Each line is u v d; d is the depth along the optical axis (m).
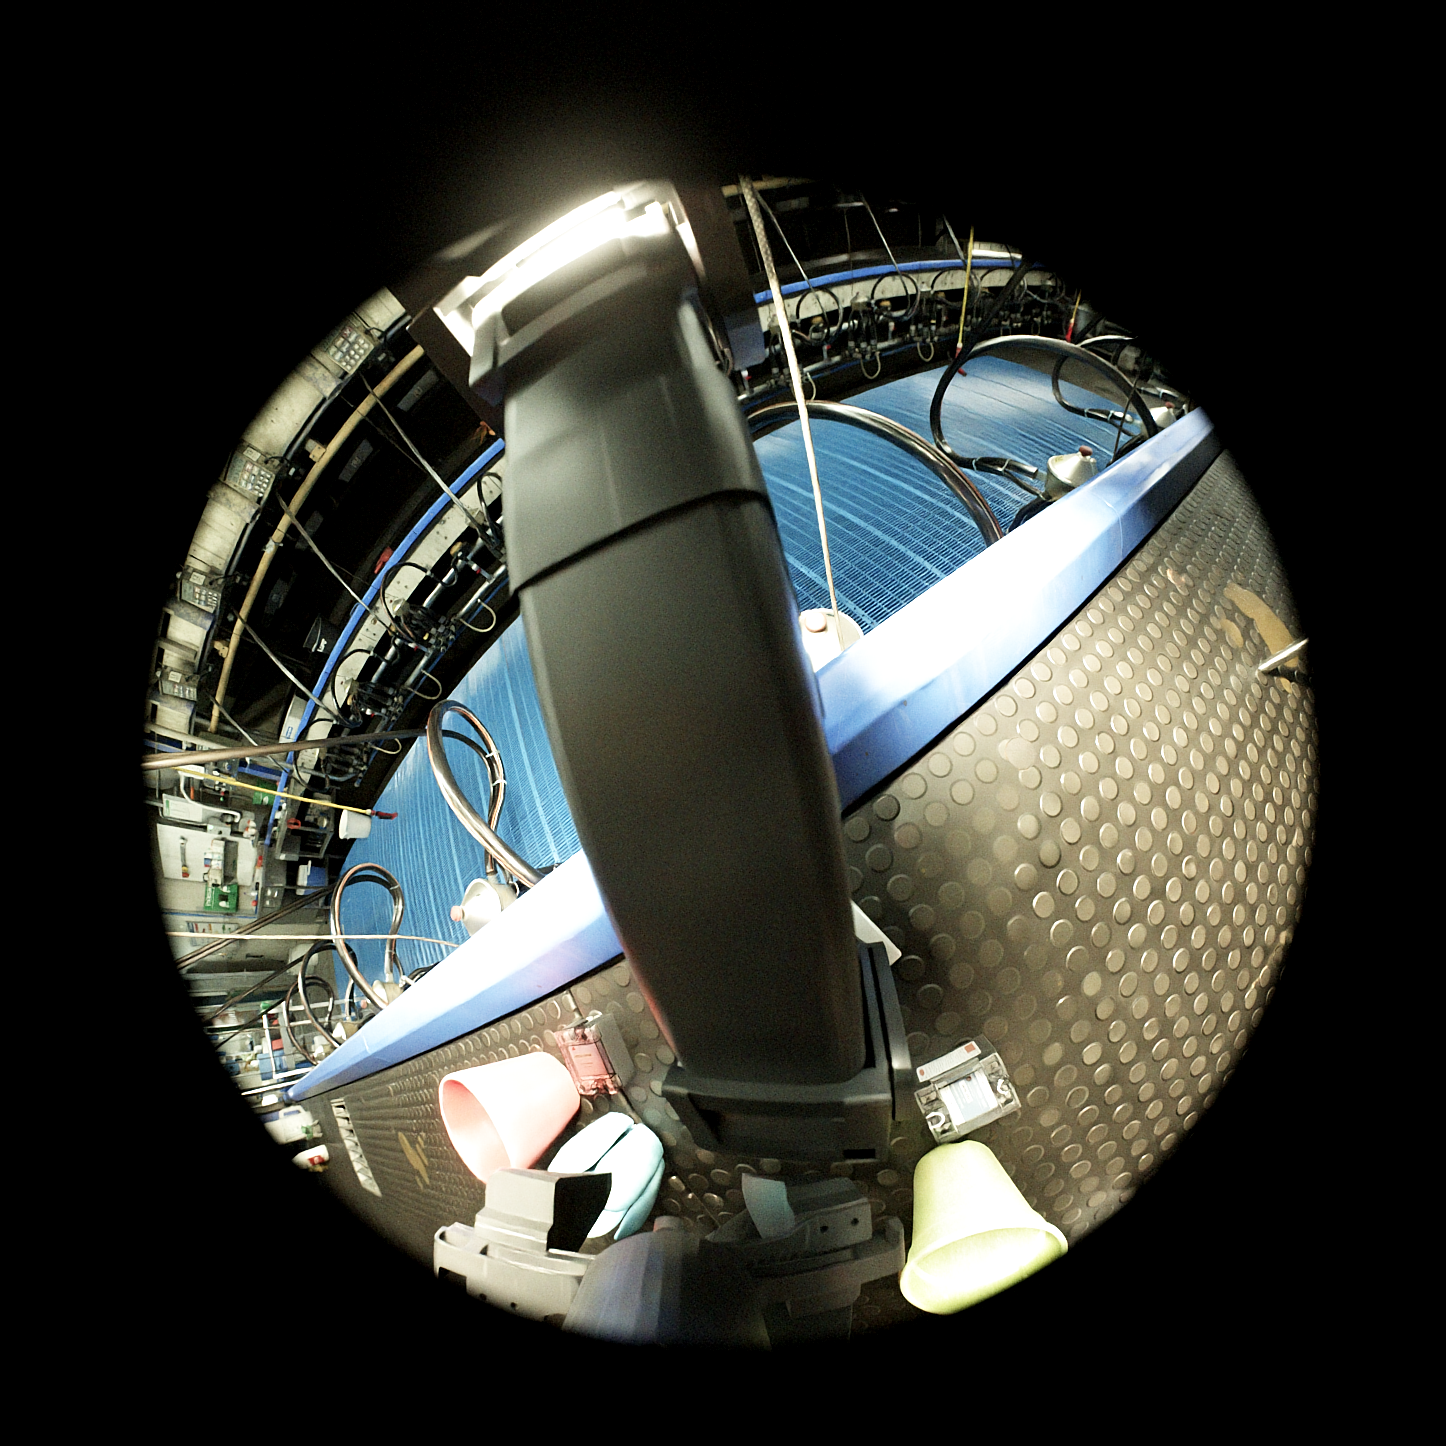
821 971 0.052
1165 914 0.119
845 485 1.406
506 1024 0.257
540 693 0.054
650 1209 0.129
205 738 0.846
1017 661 0.196
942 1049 0.154
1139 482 0.144
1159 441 0.136
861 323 1.150
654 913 0.057
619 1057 0.205
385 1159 0.267
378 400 0.599
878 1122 0.052
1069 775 0.171
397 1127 0.275
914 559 1.177
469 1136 0.149
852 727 0.190
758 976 0.055
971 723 0.205
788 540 1.411
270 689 1.639
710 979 0.058
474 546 1.626
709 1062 0.065
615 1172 0.136
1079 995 0.131
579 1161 0.138
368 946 1.835
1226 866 0.101
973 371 1.447
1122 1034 0.108
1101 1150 0.080
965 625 0.179
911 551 1.187
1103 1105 0.095
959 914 0.177
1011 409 1.230
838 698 0.195
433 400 1.308
